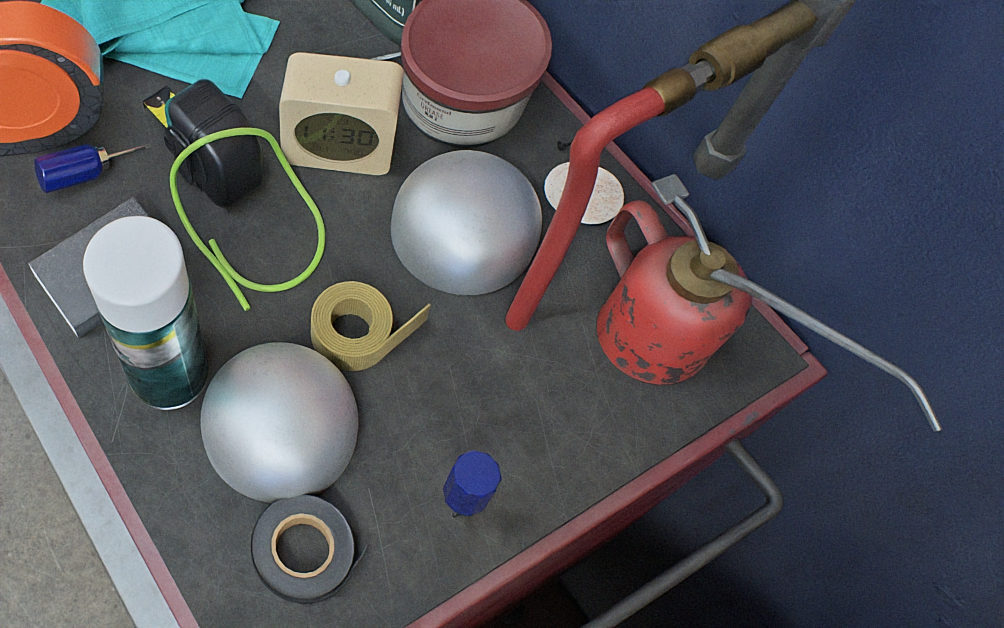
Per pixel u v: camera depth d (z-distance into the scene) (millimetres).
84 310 761
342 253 791
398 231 765
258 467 675
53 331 782
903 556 830
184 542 703
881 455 794
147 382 693
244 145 761
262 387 685
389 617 670
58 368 769
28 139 834
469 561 681
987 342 650
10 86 772
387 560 686
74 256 782
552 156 814
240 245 802
